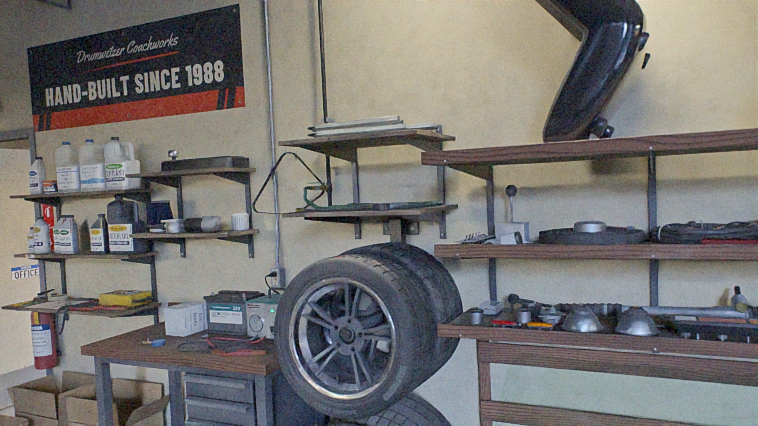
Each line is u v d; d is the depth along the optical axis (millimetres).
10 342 4709
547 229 2515
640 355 2320
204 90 3243
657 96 2305
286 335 2340
